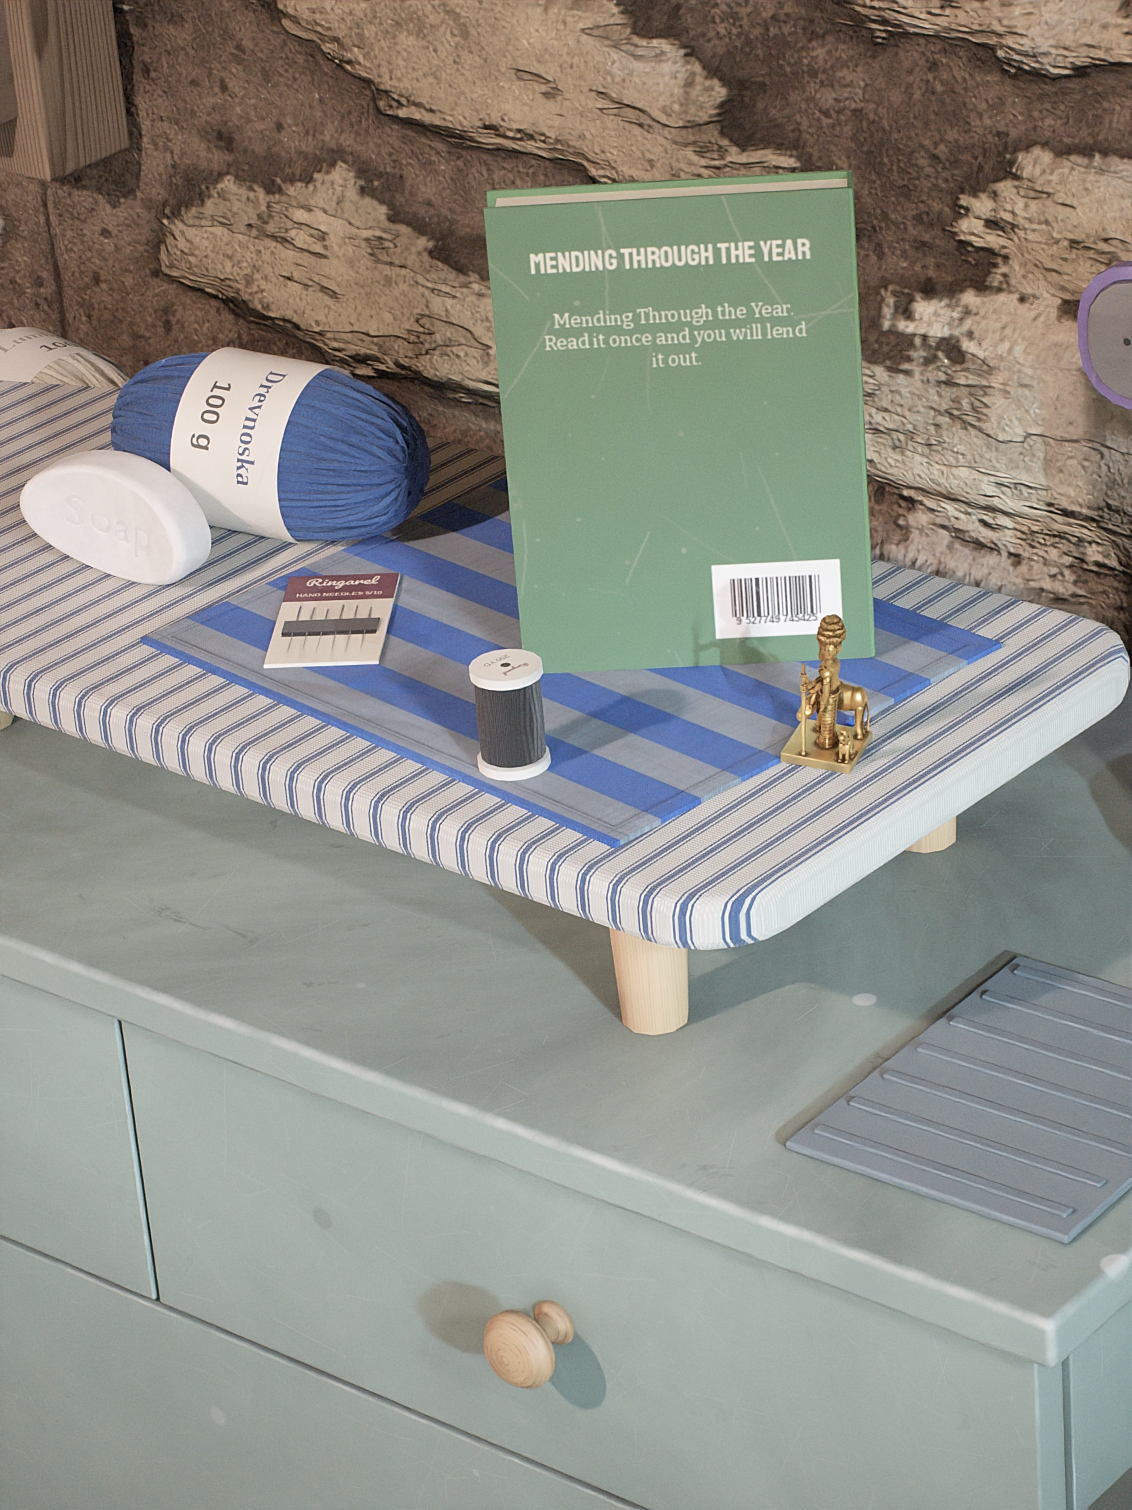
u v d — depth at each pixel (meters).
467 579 1.974
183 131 2.455
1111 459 2.104
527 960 1.871
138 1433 2.038
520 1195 1.792
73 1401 2.062
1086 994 1.801
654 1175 1.715
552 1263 1.796
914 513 2.227
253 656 1.919
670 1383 1.779
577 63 2.216
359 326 2.404
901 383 2.167
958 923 1.872
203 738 1.860
